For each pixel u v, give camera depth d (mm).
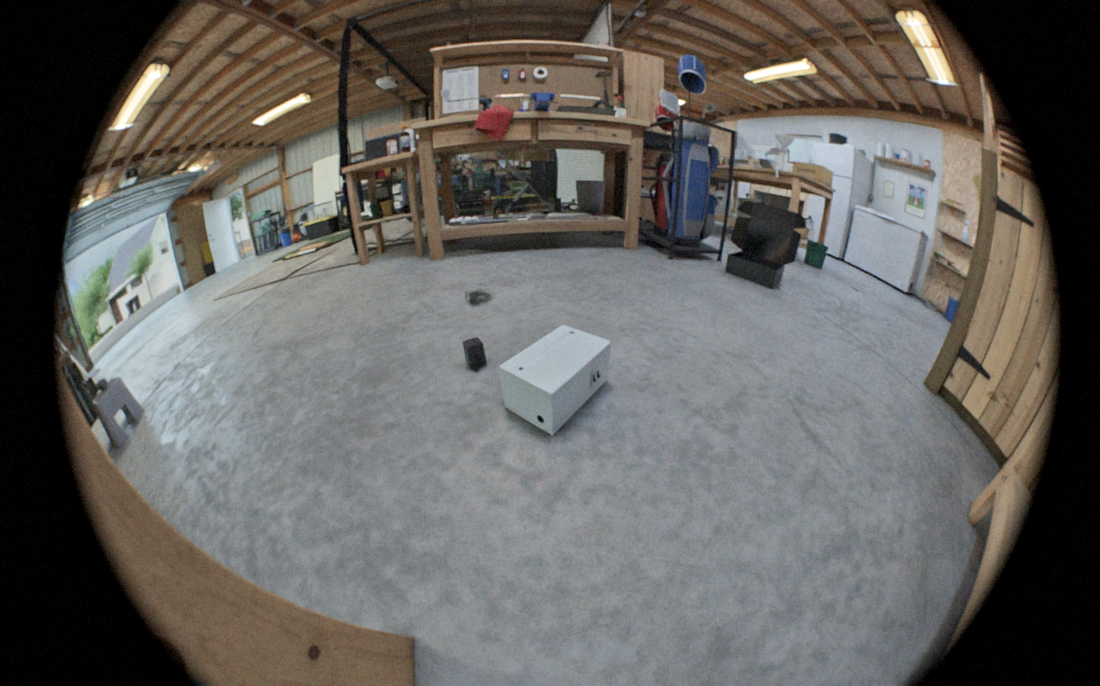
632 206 1761
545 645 215
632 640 214
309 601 188
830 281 1611
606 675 173
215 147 1798
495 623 239
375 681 92
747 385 646
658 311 1029
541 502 415
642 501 408
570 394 546
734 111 4426
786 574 239
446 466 468
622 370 723
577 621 246
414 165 1585
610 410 600
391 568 285
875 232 1943
